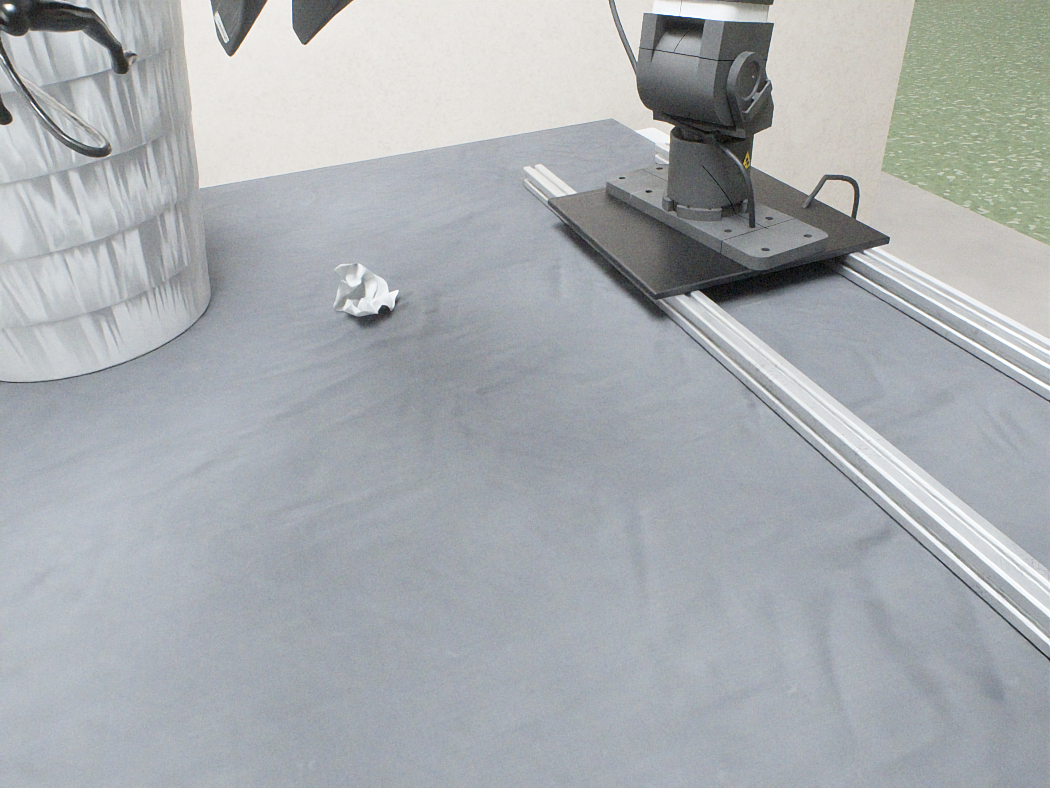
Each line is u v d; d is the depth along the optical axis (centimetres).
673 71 53.8
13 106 41.9
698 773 28.5
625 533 38.6
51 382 53.1
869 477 39.7
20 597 37.3
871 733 29.4
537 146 88.8
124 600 36.8
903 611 33.9
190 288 57.2
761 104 54.6
